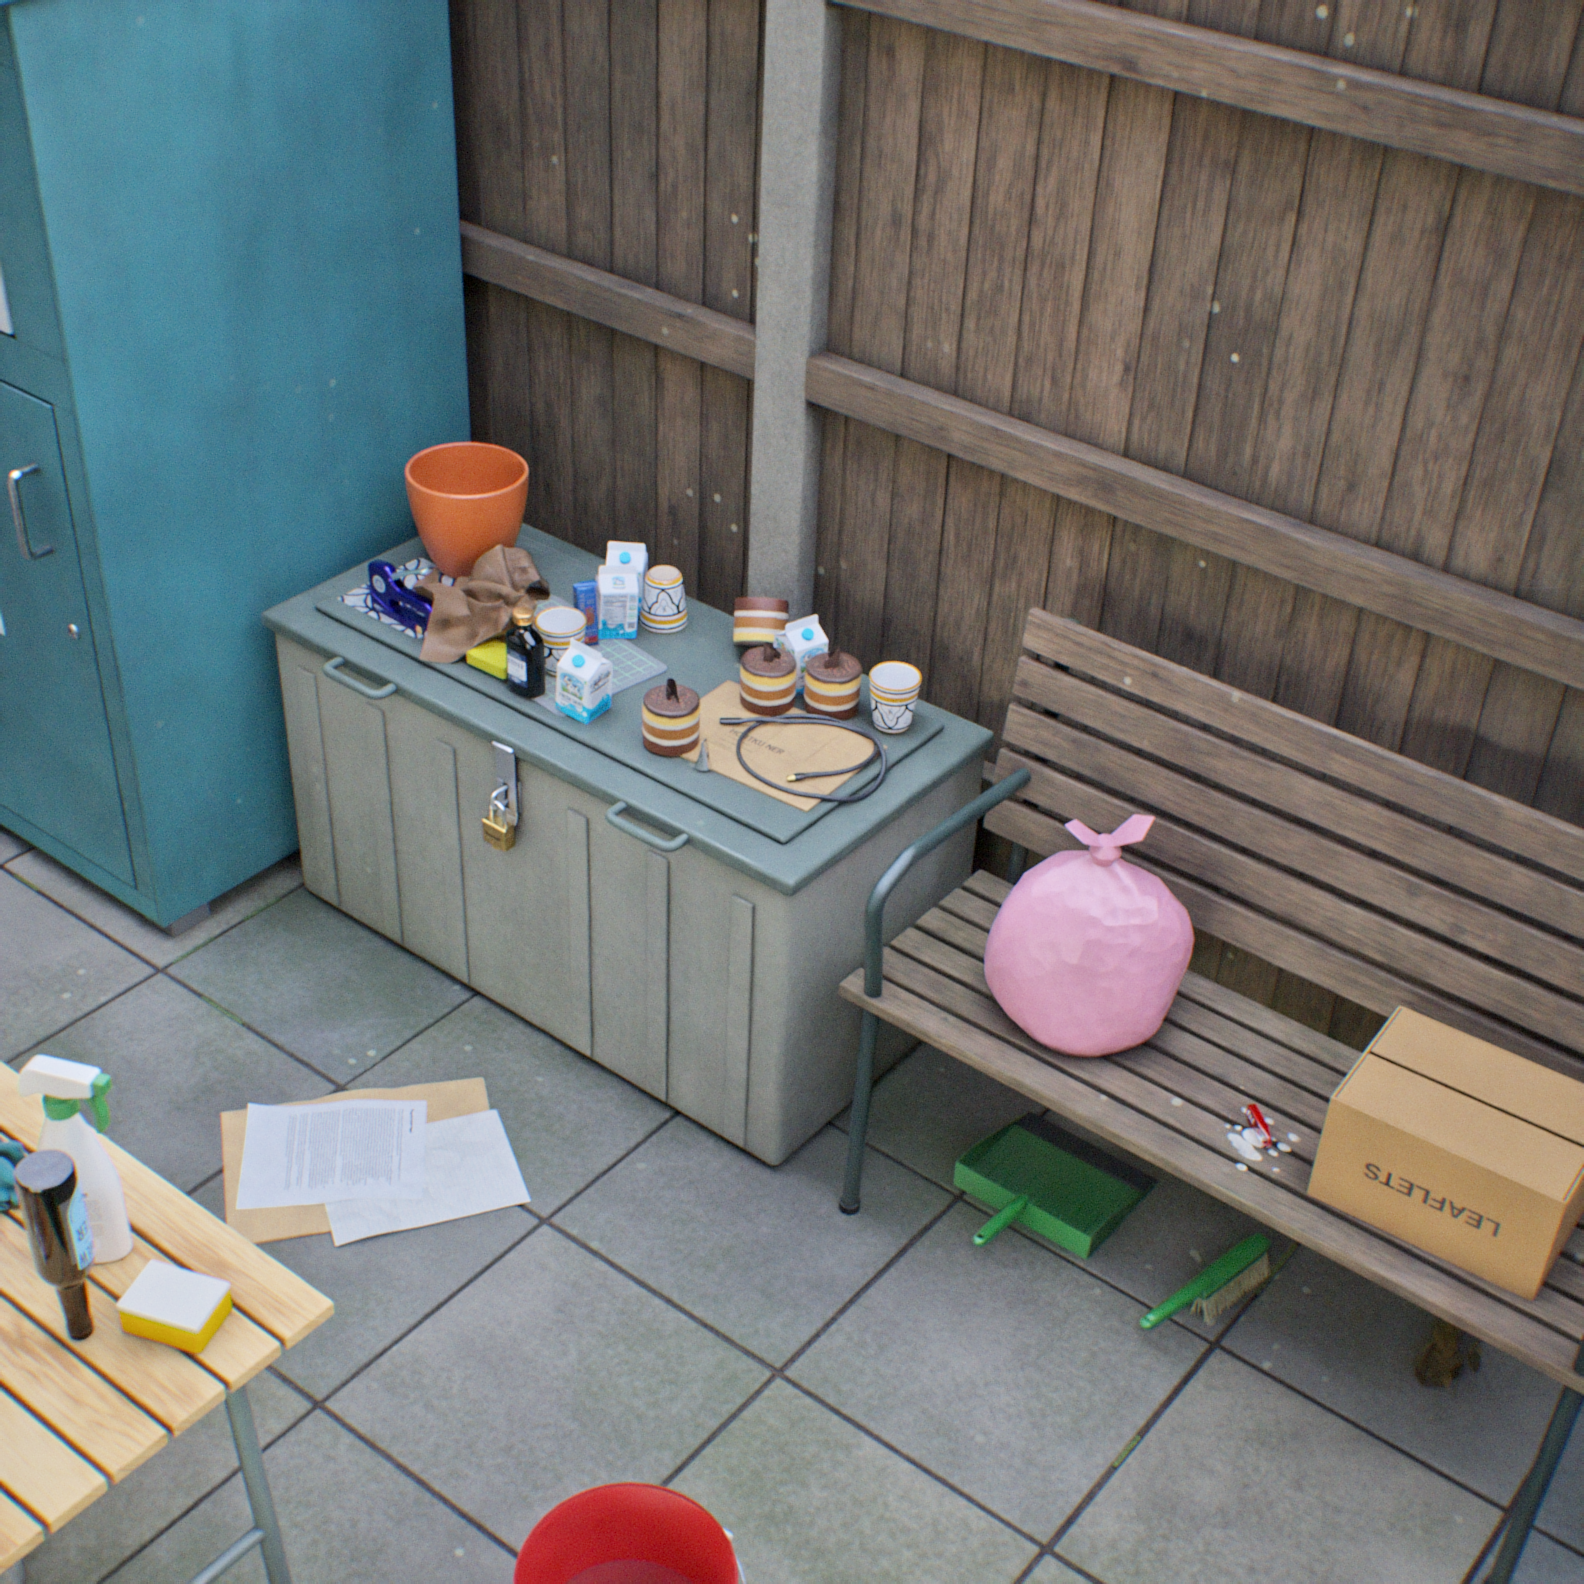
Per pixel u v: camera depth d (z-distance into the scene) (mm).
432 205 3537
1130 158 2857
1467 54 2519
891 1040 3497
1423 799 2816
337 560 3688
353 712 3503
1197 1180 2808
